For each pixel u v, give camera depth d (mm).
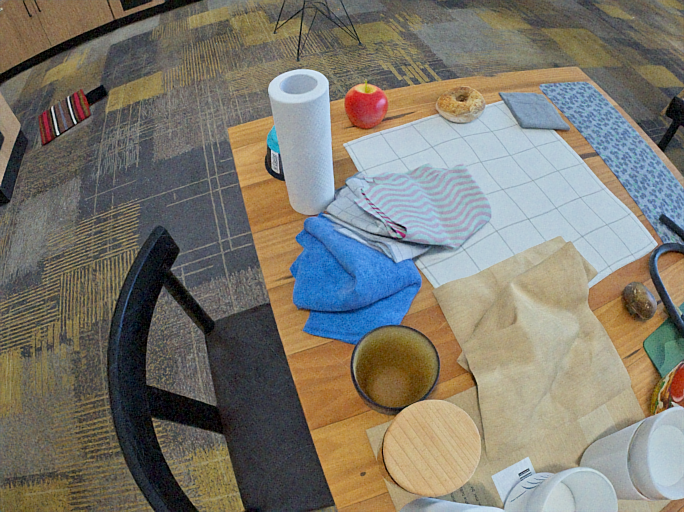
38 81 2297
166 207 1546
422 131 665
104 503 945
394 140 654
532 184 602
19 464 973
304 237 549
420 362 407
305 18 2414
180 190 1593
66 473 982
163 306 1311
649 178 616
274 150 578
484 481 378
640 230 553
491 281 508
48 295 1333
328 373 453
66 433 1055
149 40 2405
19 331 1246
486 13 2505
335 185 603
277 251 542
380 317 468
